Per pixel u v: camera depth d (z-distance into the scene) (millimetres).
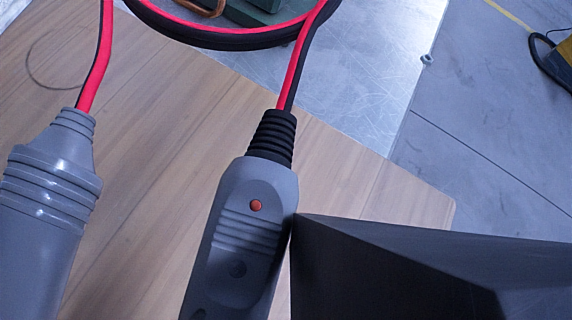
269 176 99
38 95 226
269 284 95
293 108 269
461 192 1465
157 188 219
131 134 230
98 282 188
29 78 230
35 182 86
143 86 248
